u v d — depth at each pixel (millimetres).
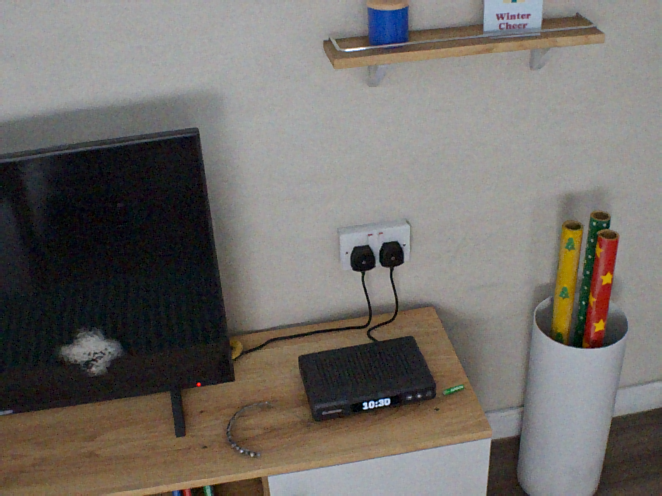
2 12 1413
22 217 1387
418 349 1717
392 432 1591
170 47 1505
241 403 1675
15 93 1495
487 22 1506
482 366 2061
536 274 1938
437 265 1873
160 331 1561
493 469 2108
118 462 1556
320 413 1605
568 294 1748
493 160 1755
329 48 1510
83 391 1603
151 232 1448
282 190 1703
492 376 2085
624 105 1740
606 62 1679
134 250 1460
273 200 1712
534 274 1937
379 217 1779
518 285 1946
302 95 1602
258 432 1607
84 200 1392
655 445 2141
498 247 1877
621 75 1701
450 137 1708
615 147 1792
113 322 1531
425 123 1681
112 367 1585
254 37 1524
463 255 1871
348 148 1680
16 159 1331
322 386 1638
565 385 1792
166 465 1546
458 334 1991
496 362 2062
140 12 1461
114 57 1495
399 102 1647
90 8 1440
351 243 1760
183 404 1679
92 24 1456
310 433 1599
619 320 1844
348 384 1639
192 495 1648
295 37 1539
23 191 1362
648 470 2073
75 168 1359
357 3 1525
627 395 2190
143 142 1358
